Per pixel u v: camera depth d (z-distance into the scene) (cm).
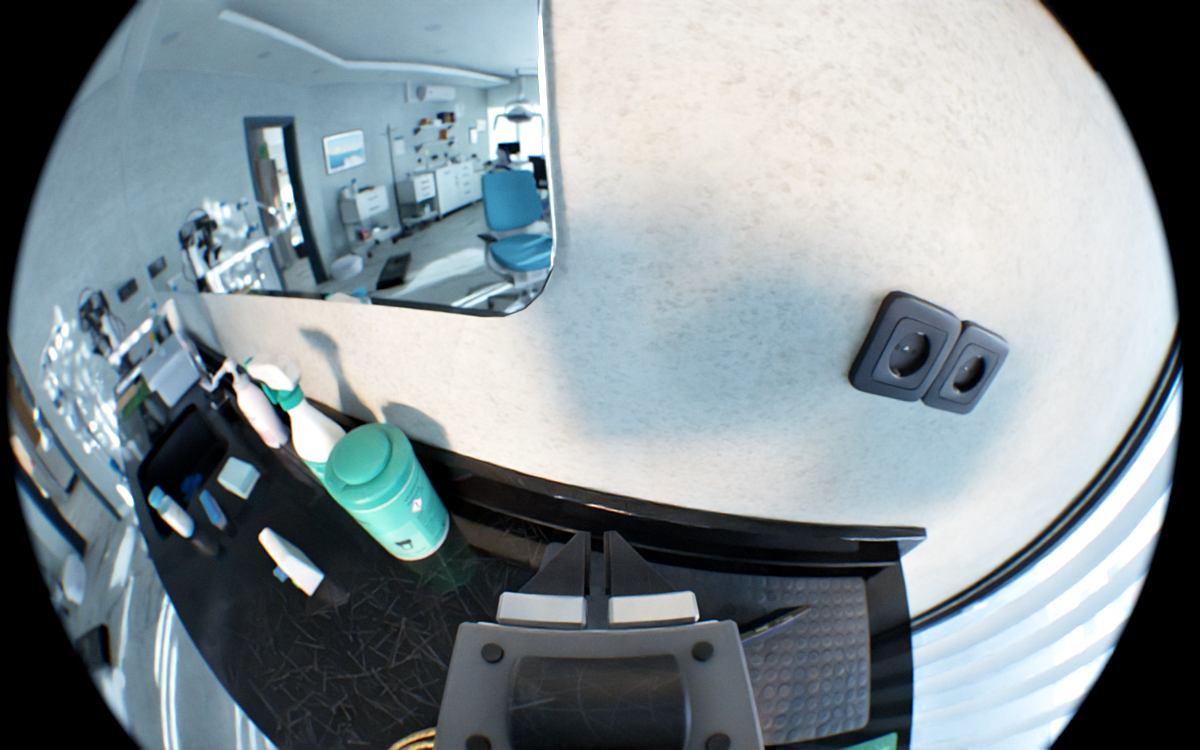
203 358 61.9
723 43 11.3
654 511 36.0
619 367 26.4
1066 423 12.6
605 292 22.7
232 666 15.0
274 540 26.9
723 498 34.1
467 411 35.1
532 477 39.1
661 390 26.8
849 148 12.6
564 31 12.5
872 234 15.1
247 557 29.2
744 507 34.4
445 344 29.6
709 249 19.1
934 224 12.8
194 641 13.5
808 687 23.2
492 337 27.7
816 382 22.6
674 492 35.2
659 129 15.4
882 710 16.9
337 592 30.5
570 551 11.7
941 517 28.5
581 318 24.5
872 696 19.2
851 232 15.6
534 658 6.5
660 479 34.3
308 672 20.5
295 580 26.7
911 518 29.9
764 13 9.3
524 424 33.8
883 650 23.9
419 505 33.3
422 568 35.9
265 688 15.5
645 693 5.2
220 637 17.2
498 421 34.7
